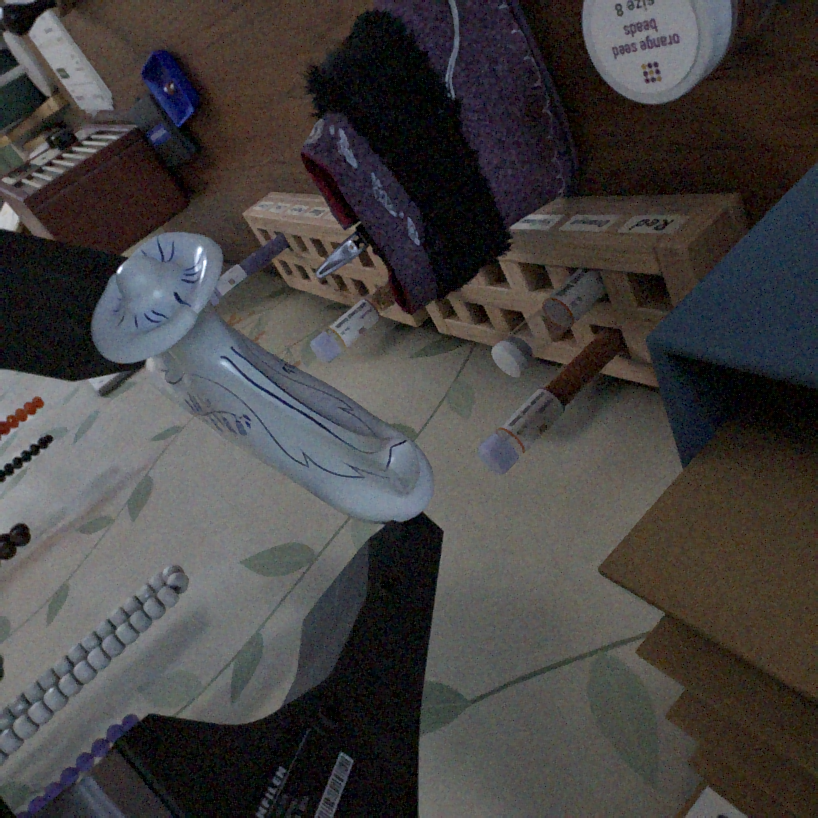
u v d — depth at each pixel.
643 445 0.302
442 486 0.343
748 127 0.214
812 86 0.192
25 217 0.756
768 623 0.103
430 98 0.242
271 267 0.702
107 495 0.508
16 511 0.562
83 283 0.134
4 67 1.104
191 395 0.156
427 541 0.133
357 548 0.337
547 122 0.257
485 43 0.239
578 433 0.327
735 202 0.231
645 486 0.285
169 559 0.406
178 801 0.071
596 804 0.204
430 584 0.123
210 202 0.705
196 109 0.555
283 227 0.493
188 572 0.387
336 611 0.120
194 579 0.380
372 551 0.121
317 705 0.090
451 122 0.245
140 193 0.704
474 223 0.259
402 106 0.238
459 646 0.267
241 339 0.142
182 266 0.130
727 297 0.114
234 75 0.460
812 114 0.197
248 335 0.620
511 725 0.234
